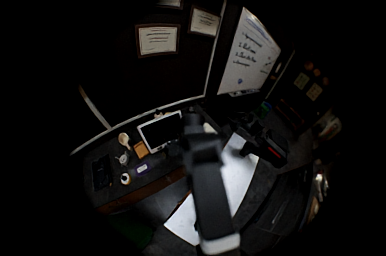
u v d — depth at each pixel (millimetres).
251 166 628
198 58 540
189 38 382
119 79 326
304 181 711
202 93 870
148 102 579
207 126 772
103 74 236
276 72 1567
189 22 282
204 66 627
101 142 449
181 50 428
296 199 609
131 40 218
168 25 251
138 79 410
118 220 400
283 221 494
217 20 321
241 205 1115
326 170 1815
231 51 600
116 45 186
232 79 931
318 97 1568
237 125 477
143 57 323
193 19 273
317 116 1818
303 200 484
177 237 704
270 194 1238
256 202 1153
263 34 530
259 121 433
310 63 1263
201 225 78
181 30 316
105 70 231
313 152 2226
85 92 198
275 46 766
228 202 99
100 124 387
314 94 1665
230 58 664
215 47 522
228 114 1704
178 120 534
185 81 646
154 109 651
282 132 2455
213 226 78
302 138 2628
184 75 598
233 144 723
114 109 417
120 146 507
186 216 372
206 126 770
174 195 1081
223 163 120
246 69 912
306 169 836
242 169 604
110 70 253
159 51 350
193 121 202
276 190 1122
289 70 2085
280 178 1320
